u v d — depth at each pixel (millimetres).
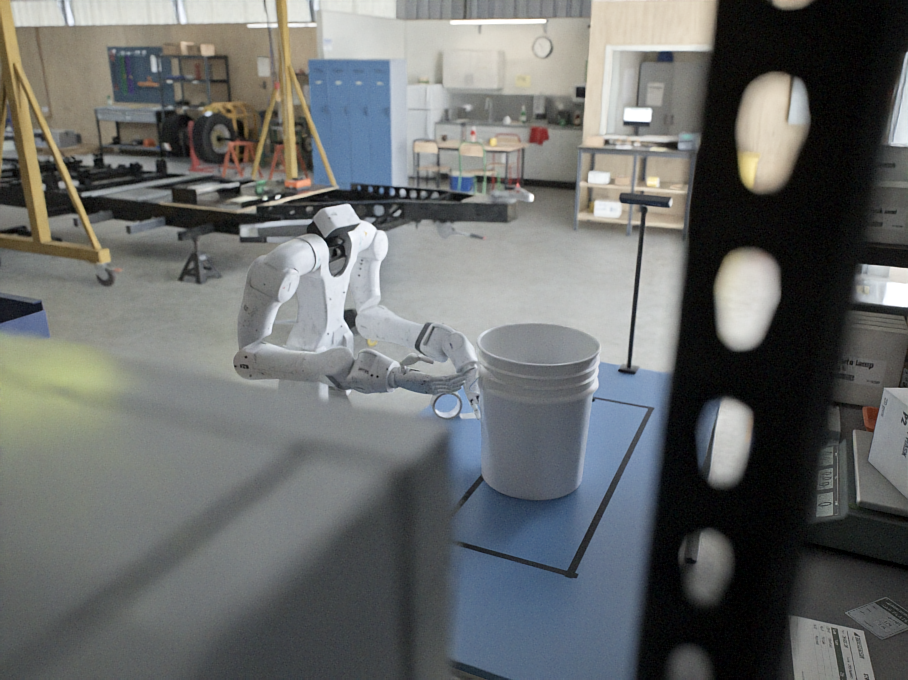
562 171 11231
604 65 8382
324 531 134
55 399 185
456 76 11751
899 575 1208
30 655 105
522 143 10275
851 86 160
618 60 9407
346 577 138
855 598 1154
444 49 12008
